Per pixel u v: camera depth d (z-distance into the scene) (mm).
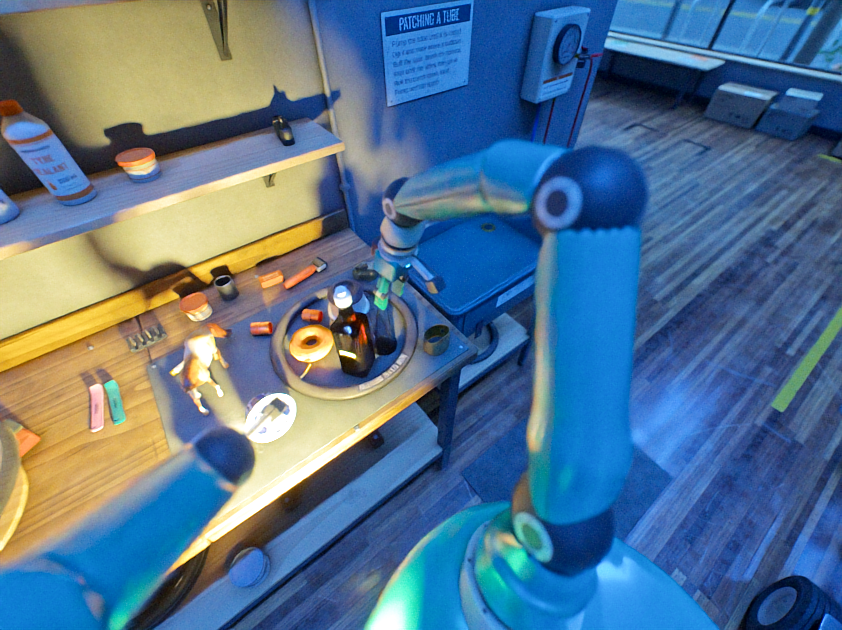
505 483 1465
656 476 1475
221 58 773
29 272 791
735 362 1844
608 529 364
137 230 870
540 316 332
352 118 1033
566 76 1355
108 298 919
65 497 665
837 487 1443
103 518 225
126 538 219
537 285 332
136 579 213
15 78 623
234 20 753
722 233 2570
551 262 310
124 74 701
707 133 3701
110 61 680
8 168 680
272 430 703
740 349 1897
